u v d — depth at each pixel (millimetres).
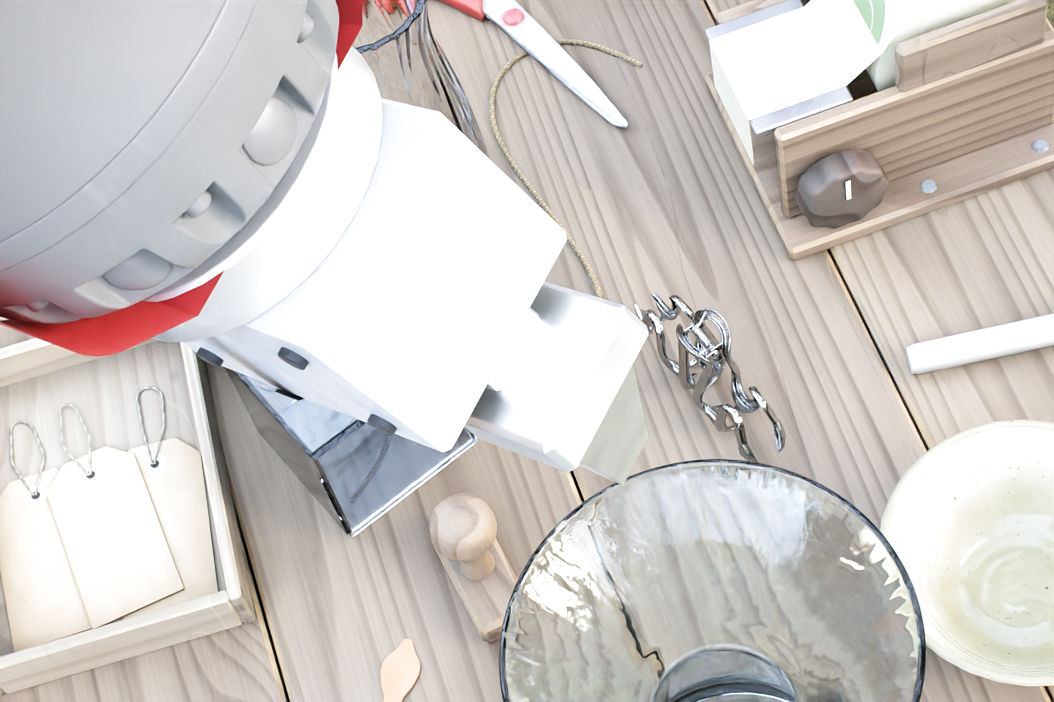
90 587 1011
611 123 1112
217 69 354
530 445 430
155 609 1002
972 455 932
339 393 428
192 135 356
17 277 366
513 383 438
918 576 922
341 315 401
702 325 985
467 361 428
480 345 429
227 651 991
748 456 983
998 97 1030
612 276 1067
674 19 1146
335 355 402
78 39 333
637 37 1143
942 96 1015
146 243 366
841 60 1017
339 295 400
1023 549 944
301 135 381
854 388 1014
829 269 1050
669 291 1057
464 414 431
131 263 375
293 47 369
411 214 408
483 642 974
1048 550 942
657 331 1010
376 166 409
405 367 416
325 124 398
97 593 1009
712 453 1007
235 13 355
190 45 349
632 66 1133
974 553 945
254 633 994
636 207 1086
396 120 412
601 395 433
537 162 1110
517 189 427
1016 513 945
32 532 1033
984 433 928
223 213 376
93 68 338
